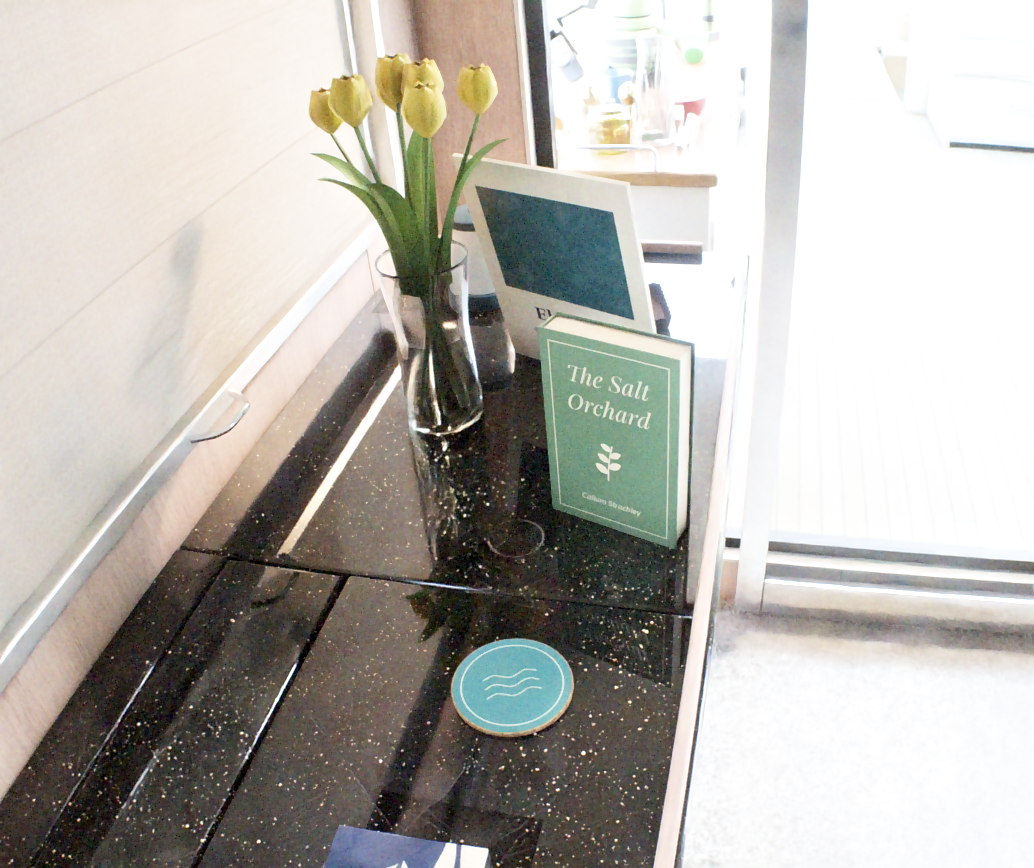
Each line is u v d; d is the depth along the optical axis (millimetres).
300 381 1097
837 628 1805
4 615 611
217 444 927
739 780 1541
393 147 1180
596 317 965
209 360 866
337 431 1003
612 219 842
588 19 3175
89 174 670
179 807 618
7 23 558
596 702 677
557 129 1720
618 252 870
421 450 961
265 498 915
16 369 612
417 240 859
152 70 728
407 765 642
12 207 592
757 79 5305
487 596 779
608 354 727
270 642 751
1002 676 1651
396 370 1099
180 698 705
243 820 609
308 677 717
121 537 779
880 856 1383
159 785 635
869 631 1789
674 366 697
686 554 801
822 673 1716
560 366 762
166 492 844
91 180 673
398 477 926
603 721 662
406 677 711
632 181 1617
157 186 759
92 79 658
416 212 914
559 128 1717
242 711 692
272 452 980
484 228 967
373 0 1067
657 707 668
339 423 1016
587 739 650
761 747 1593
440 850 536
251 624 770
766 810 1485
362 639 748
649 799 604
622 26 1977
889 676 1690
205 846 598
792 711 1650
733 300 1142
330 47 1044
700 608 723
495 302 1200
